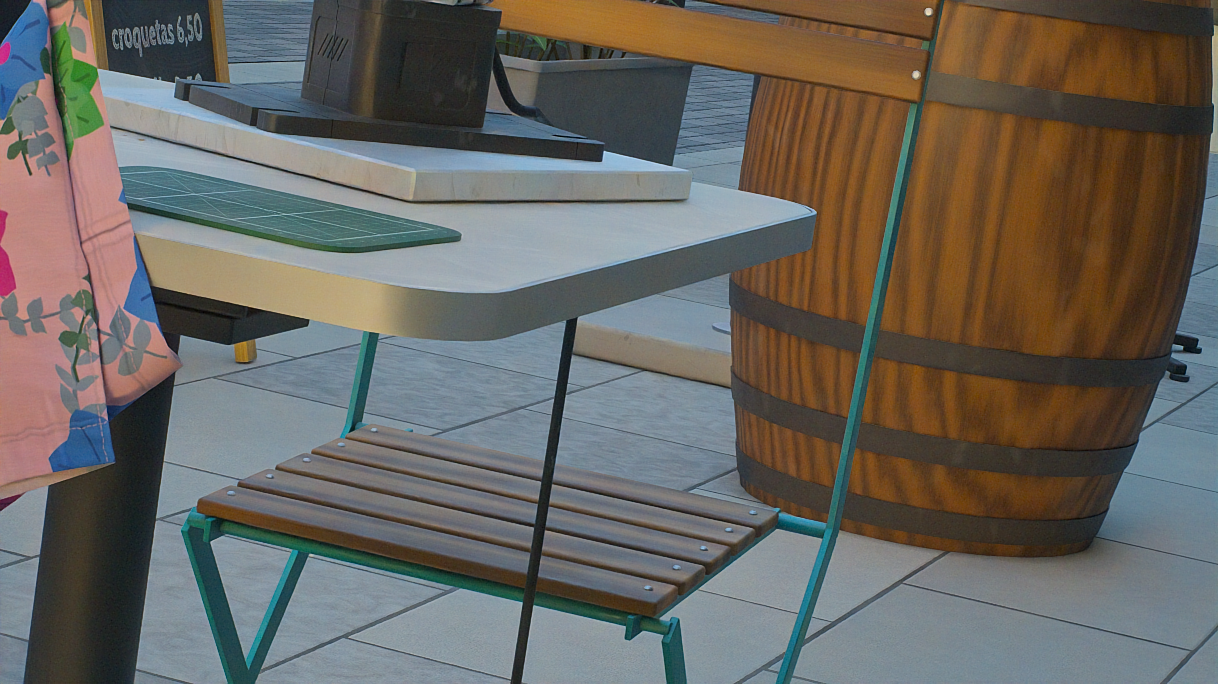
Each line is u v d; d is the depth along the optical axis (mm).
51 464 1354
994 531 4521
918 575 4340
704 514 2274
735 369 4716
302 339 5430
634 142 7029
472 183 1615
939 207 4381
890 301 4425
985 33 4365
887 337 4432
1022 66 4360
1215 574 4657
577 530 2171
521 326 1368
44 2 1352
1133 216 4436
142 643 3413
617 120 6892
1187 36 4486
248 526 2116
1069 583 4440
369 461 2282
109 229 1345
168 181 1500
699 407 5372
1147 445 5696
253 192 1508
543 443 4852
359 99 1693
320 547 2099
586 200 1700
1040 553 4582
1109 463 4590
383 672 3446
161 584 3669
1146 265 4476
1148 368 4563
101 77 1957
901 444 4471
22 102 1347
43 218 1344
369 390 5061
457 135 1695
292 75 10323
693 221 1690
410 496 2204
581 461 4759
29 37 1349
